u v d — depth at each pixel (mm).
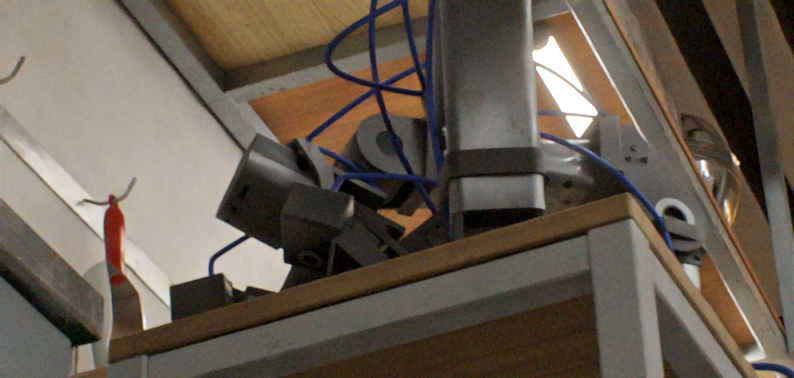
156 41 2610
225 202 1713
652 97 2781
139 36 2586
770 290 4978
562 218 1141
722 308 3232
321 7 2619
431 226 1627
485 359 1237
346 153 1795
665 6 4170
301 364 1186
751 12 3629
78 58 2415
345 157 1796
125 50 2539
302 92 2756
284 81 2685
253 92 2701
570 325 1210
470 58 1456
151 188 2514
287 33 2657
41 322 1241
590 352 1236
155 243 2488
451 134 1437
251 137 2778
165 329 1218
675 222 1843
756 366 1289
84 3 2464
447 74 1456
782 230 3398
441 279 1156
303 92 2756
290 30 2652
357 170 1773
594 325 1211
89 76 2430
